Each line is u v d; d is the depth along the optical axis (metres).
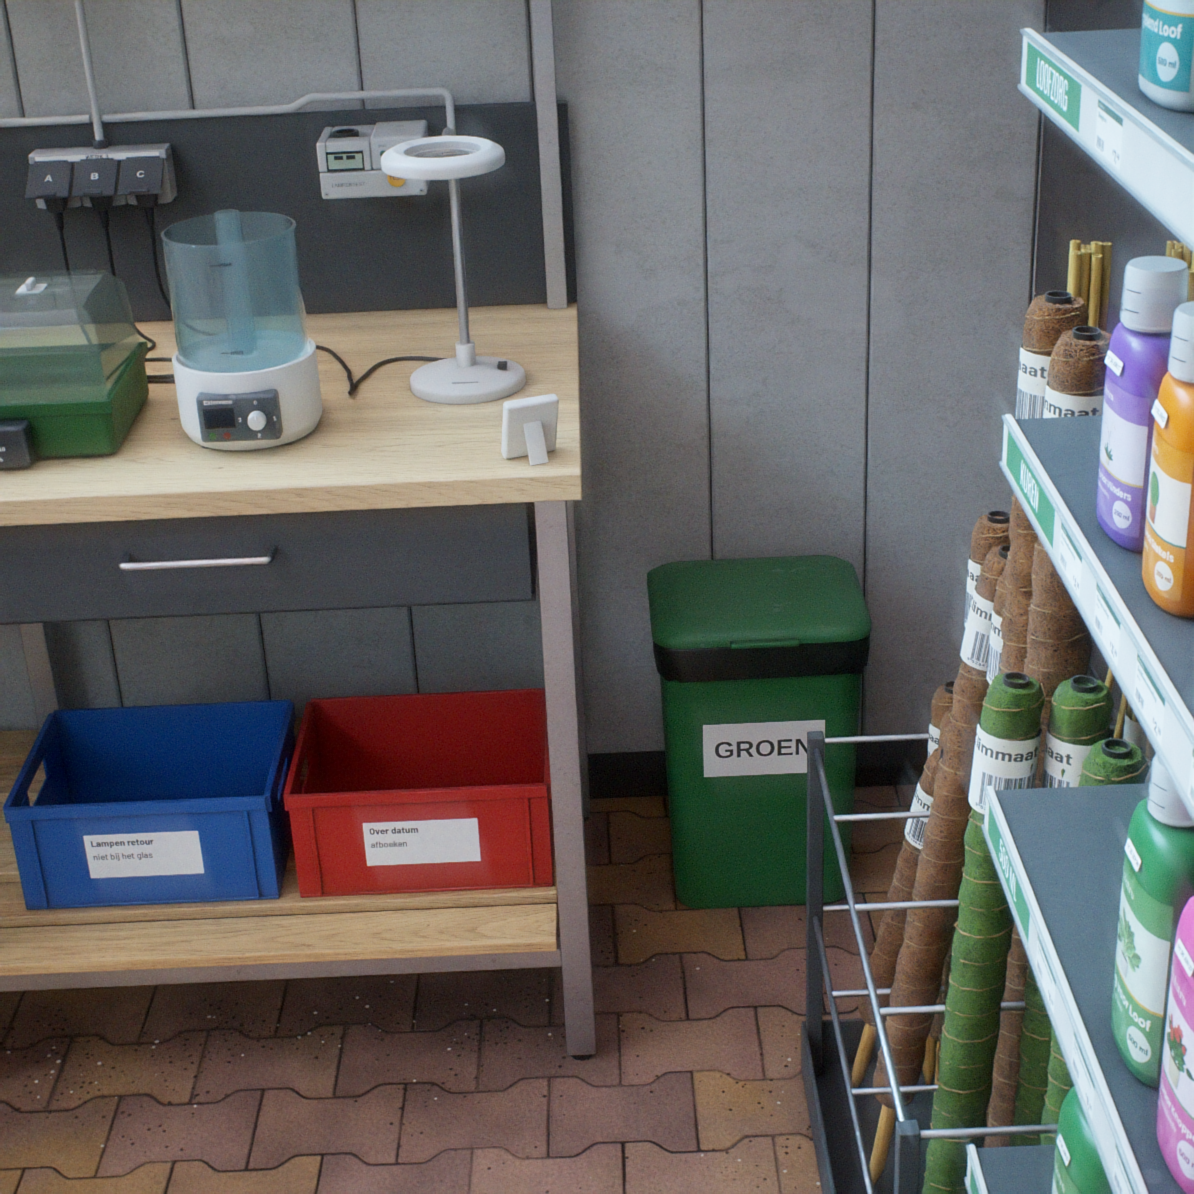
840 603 2.916
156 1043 2.848
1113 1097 1.217
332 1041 2.835
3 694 3.304
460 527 2.403
